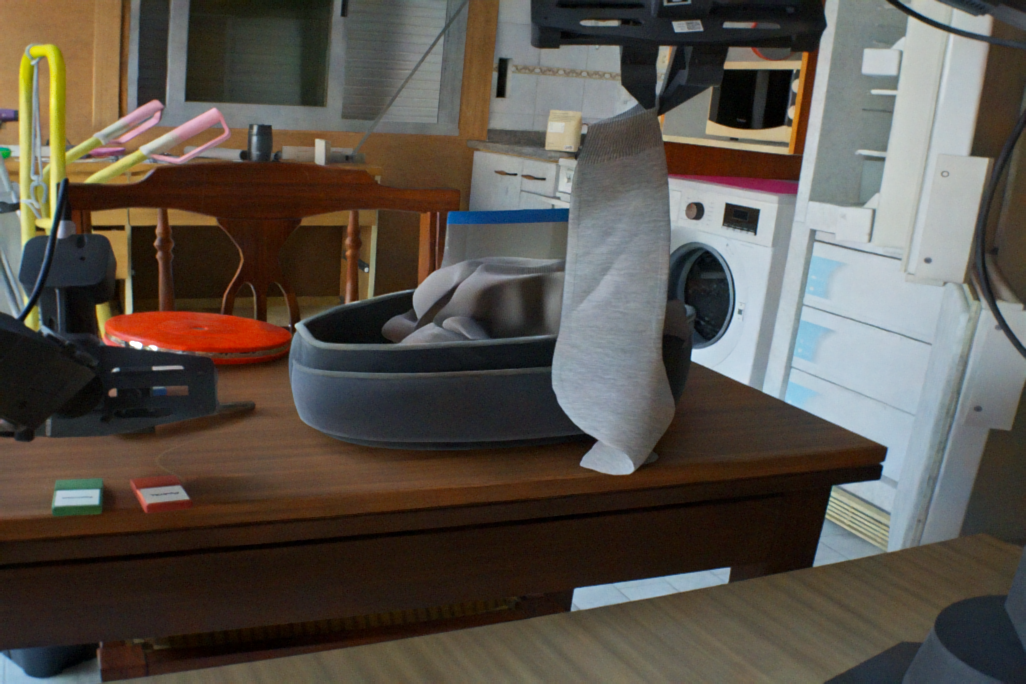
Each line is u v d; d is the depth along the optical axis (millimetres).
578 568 771
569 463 742
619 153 645
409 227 4179
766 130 2597
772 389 2463
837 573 768
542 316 783
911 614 705
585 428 693
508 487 701
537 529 744
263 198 1258
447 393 718
